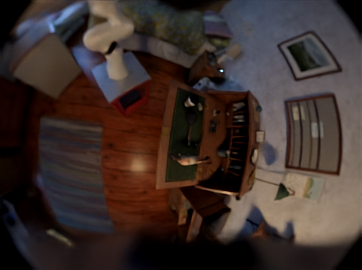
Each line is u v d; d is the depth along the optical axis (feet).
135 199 3.343
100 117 2.744
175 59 4.011
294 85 0.984
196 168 1.995
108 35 0.474
